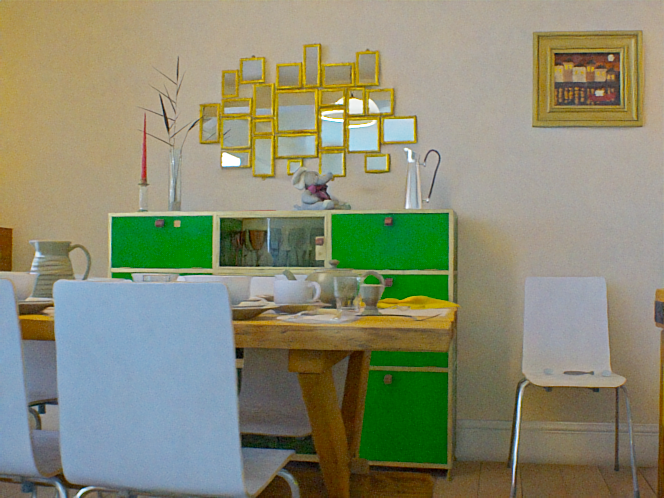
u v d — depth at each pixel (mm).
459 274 3442
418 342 1348
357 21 3576
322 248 3183
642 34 3267
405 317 1623
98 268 3818
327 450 1623
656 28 3290
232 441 1326
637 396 3263
